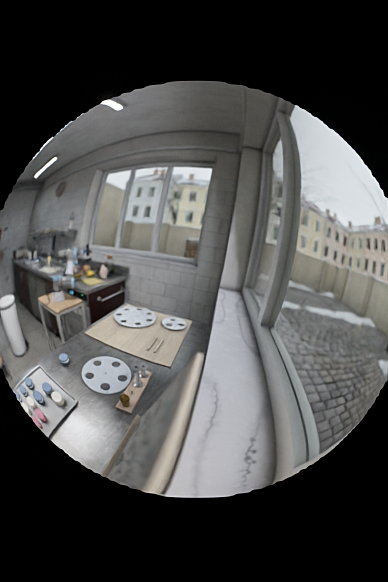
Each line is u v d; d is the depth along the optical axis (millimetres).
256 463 136
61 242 1906
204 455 170
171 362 617
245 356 513
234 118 860
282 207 543
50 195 1752
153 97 466
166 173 1622
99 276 1579
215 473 122
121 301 1761
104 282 1423
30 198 1627
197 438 212
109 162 1485
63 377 359
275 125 498
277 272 576
